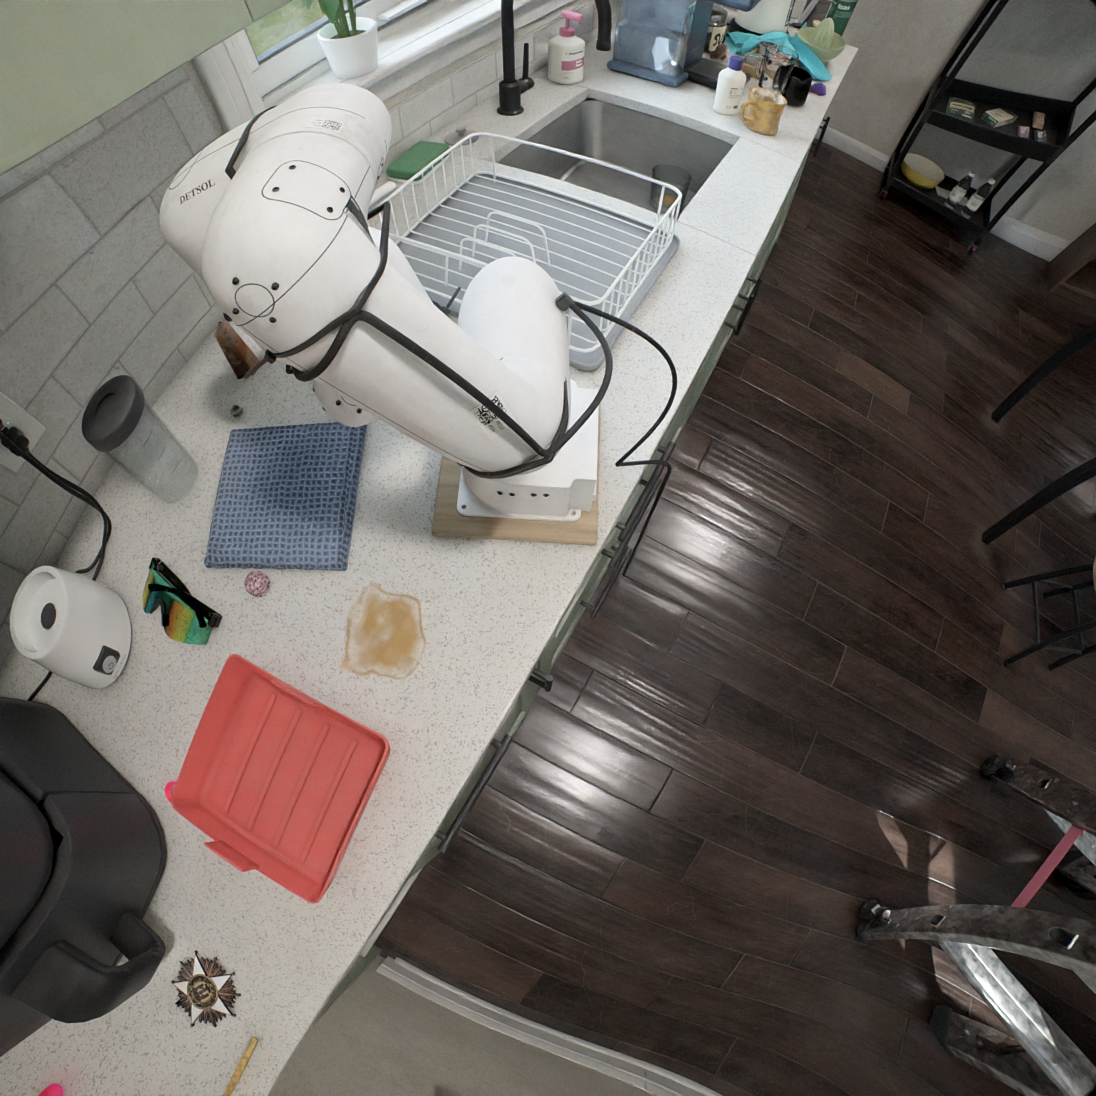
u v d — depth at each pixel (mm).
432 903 1289
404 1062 767
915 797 1347
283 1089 586
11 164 201
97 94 214
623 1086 984
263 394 706
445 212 818
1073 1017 1121
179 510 652
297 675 588
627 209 824
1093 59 1702
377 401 300
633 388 704
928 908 1041
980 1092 1068
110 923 412
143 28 217
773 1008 1148
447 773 558
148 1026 439
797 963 1195
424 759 562
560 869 1325
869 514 1643
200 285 672
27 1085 426
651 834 1353
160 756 550
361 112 241
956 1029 1057
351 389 290
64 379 523
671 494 1658
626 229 804
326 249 218
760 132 946
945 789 1346
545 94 979
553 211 817
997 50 1765
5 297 415
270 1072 428
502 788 1395
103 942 411
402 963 1212
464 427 329
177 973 459
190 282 650
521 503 606
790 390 1787
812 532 1622
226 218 200
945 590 1559
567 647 1515
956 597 1550
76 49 203
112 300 536
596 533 632
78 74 206
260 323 237
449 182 851
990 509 1657
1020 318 2022
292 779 547
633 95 987
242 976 464
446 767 560
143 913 466
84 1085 424
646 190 1145
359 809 496
